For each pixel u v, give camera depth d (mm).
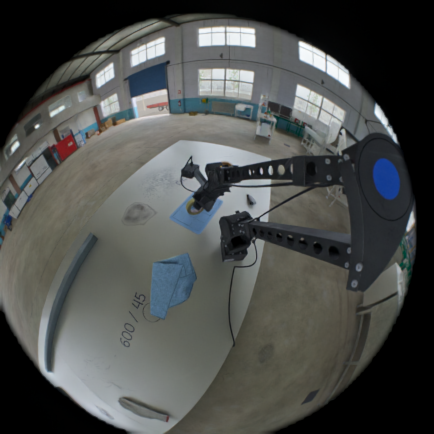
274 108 4133
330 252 124
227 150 1045
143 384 205
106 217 628
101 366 210
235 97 5158
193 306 405
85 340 265
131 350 292
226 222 374
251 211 638
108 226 593
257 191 726
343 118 2302
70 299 357
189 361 289
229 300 410
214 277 464
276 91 3587
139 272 469
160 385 215
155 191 727
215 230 576
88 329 301
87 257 490
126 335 325
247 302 407
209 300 417
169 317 381
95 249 517
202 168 856
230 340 333
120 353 275
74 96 3490
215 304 409
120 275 457
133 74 4155
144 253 515
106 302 387
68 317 302
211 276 466
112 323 343
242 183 764
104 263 481
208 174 422
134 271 470
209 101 5788
